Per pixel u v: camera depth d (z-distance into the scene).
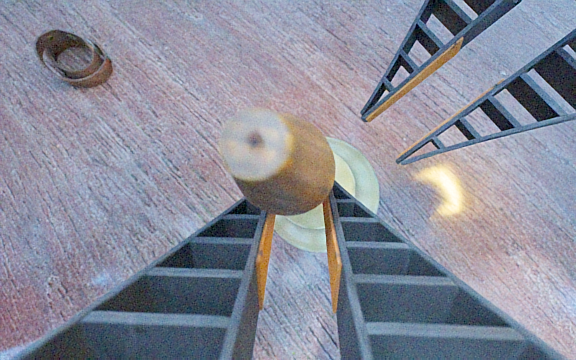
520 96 0.126
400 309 0.067
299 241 0.192
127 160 0.353
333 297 0.076
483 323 0.058
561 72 0.114
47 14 0.408
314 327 0.315
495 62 0.468
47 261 0.308
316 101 0.408
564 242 0.379
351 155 0.189
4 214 0.319
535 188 0.400
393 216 0.365
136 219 0.332
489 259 0.360
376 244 0.076
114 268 0.313
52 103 0.366
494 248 0.366
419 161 0.395
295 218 0.149
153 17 0.426
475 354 0.053
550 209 0.392
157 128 0.370
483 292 0.346
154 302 0.070
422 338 0.052
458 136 0.414
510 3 0.123
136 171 0.350
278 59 0.425
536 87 0.112
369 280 0.064
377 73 0.436
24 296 0.296
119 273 0.312
